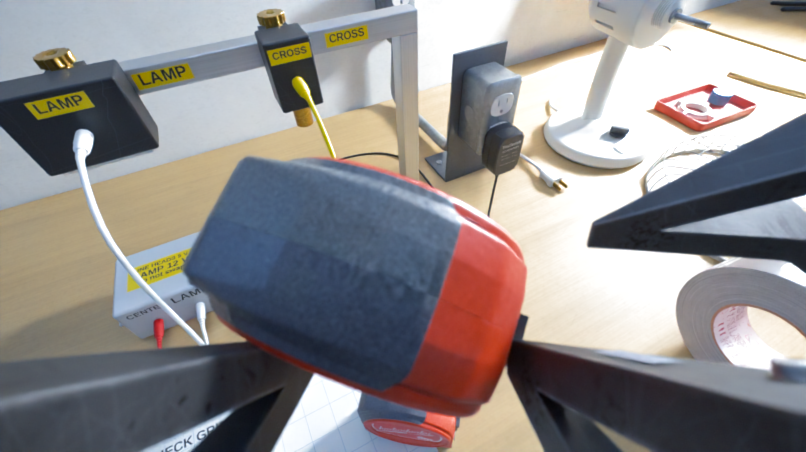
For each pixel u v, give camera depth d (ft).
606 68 1.805
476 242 0.240
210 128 2.086
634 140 1.914
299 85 0.899
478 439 1.077
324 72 2.178
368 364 0.203
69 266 1.583
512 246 0.273
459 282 0.228
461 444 1.070
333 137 2.197
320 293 0.207
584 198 1.760
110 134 0.825
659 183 1.814
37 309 1.439
